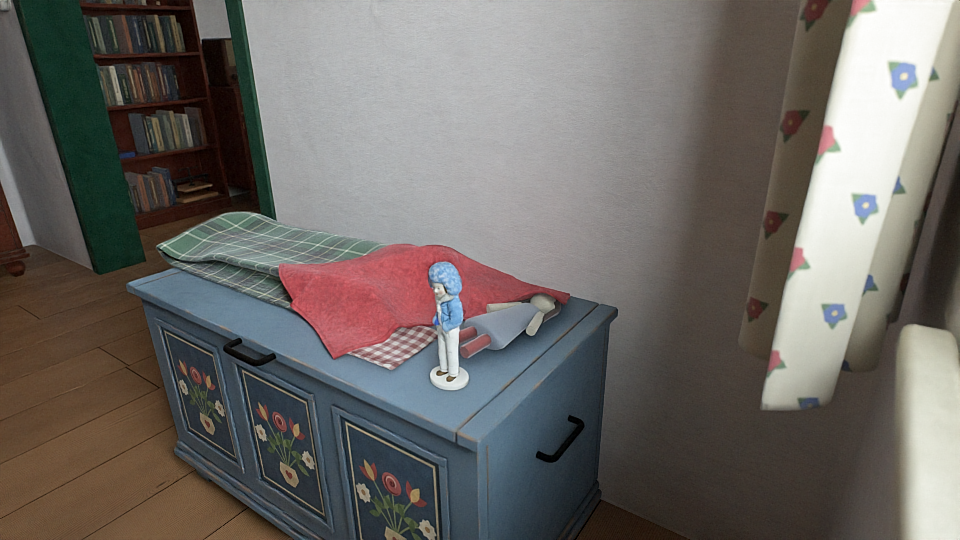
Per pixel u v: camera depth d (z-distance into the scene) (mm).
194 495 1418
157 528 1323
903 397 358
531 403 899
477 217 1325
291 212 1740
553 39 1079
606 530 1296
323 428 1004
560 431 1031
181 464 1524
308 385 986
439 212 1389
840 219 416
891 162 402
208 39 3670
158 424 1687
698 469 1200
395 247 1216
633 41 996
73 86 2549
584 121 1096
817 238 423
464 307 1064
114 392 1848
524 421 891
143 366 1995
